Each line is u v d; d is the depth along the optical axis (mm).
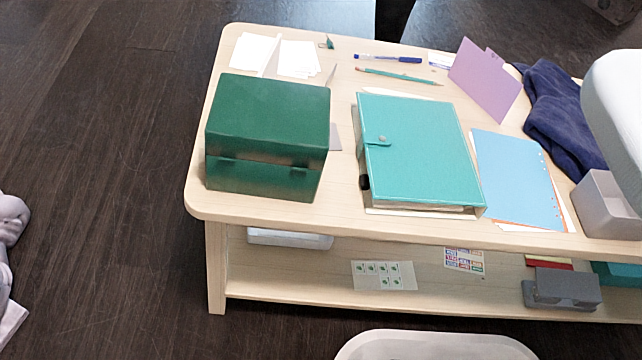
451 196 678
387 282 999
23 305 993
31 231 1110
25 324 967
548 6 2226
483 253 1072
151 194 1220
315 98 650
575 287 973
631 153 166
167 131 1364
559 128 799
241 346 1001
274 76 826
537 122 813
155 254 1115
